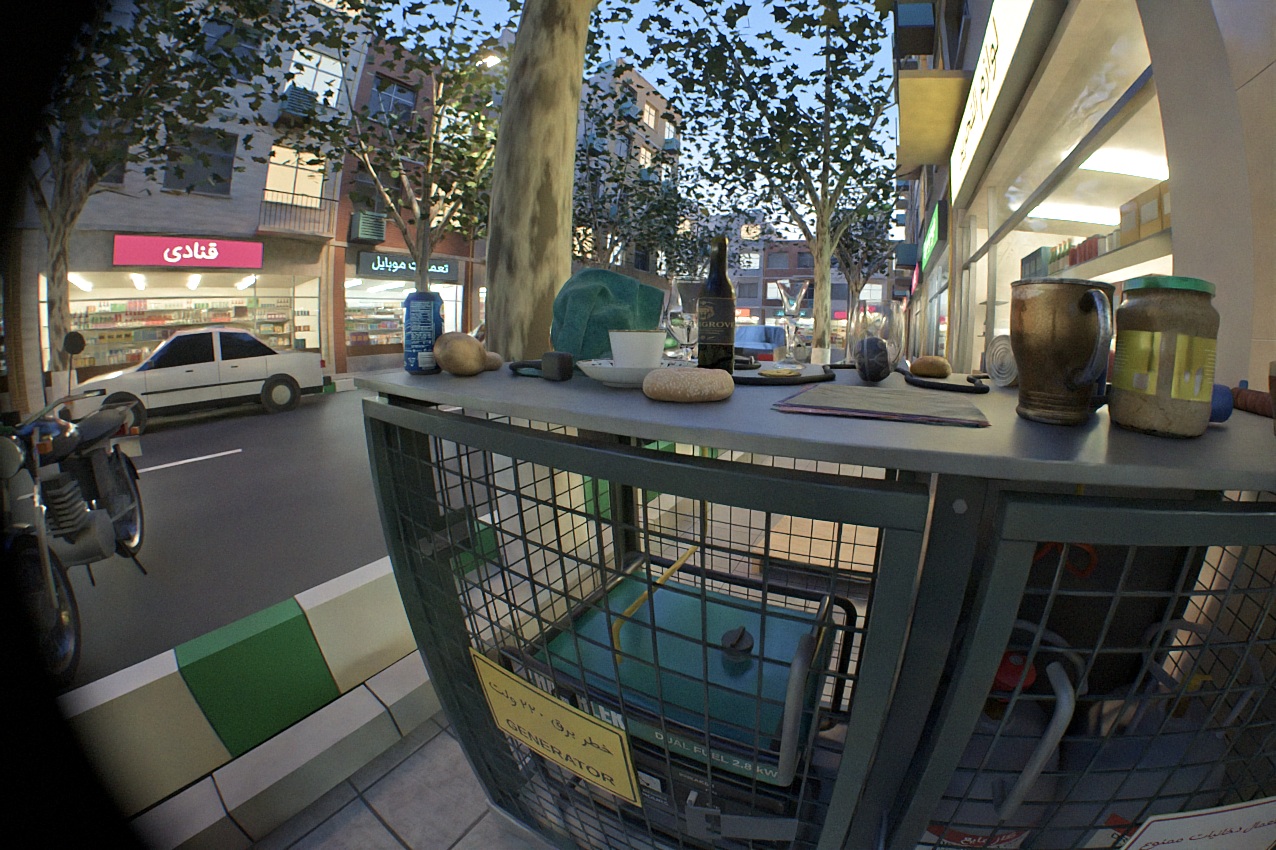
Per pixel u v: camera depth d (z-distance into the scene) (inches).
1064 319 10.98
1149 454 8.26
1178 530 7.20
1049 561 30.03
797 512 10.28
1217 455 7.78
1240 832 5.64
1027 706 20.05
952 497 10.06
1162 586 26.46
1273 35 13.19
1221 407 11.14
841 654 33.04
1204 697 20.21
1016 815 14.41
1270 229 19.33
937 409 13.40
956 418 11.98
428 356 19.40
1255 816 5.47
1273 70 14.59
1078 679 16.29
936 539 10.30
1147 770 7.85
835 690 33.67
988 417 13.14
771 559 11.21
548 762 28.77
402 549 19.17
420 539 20.14
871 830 12.16
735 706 21.94
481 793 25.85
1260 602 17.84
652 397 14.37
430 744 29.36
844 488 9.84
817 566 10.80
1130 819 12.33
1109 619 8.22
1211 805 10.34
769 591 34.29
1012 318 12.93
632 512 41.83
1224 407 11.09
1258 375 21.88
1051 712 30.65
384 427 17.64
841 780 10.98
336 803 18.41
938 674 10.65
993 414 13.72
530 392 15.19
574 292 22.95
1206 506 7.19
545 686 24.05
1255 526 6.36
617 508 40.60
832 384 19.66
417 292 18.77
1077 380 10.72
